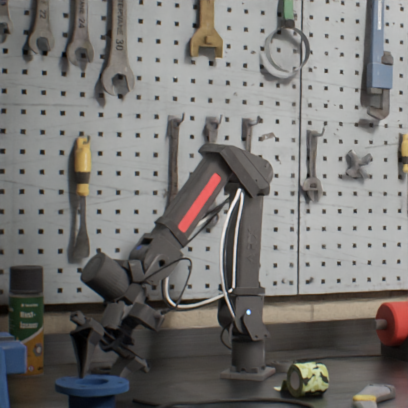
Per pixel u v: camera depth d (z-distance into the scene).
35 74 2.007
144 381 1.882
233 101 2.205
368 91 2.330
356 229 2.341
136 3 2.108
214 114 2.184
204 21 2.155
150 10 2.122
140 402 1.691
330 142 2.313
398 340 2.134
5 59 1.979
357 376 1.974
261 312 1.947
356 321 2.340
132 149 2.097
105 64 2.074
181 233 1.847
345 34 2.337
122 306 1.766
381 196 2.372
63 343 2.025
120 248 2.080
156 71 2.125
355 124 2.369
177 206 1.864
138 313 1.701
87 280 1.752
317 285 2.289
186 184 1.901
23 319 1.875
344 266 2.322
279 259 2.247
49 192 2.014
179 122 2.133
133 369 1.741
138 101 2.106
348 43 2.340
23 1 1.998
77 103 2.045
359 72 2.352
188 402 1.681
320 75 2.305
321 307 2.317
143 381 1.882
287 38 2.269
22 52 1.995
